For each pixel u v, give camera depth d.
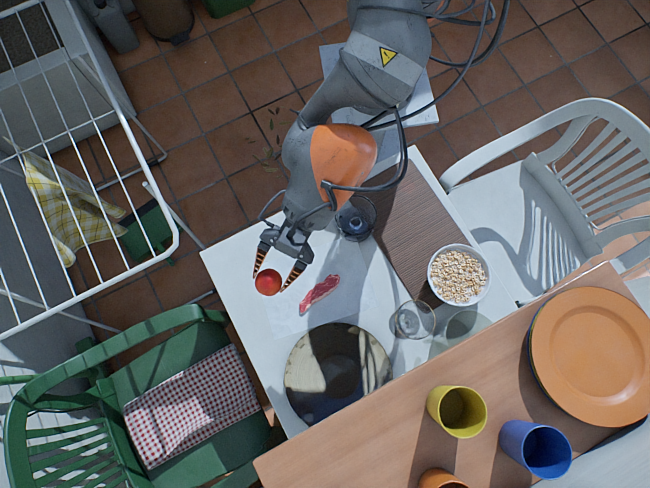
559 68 2.203
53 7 1.734
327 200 0.783
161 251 1.917
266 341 1.178
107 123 2.081
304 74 2.189
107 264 1.959
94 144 2.096
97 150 2.089
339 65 0.724
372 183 1.280
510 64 2.207
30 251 1.730
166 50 2.220
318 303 1.202
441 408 0.715
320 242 1.243
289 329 1.185
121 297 1.924
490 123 2.128
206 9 2.253
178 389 1.400
